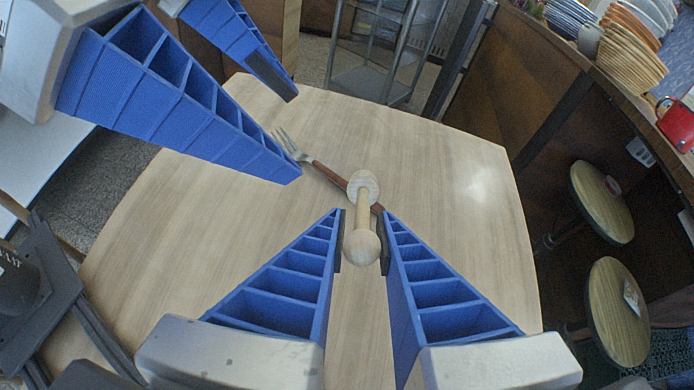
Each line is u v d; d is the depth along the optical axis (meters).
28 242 0.166
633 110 0.365
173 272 0.235
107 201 0.959
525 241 0.361
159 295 0.216
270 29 1.249
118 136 1.205
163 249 0.247
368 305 0.263
